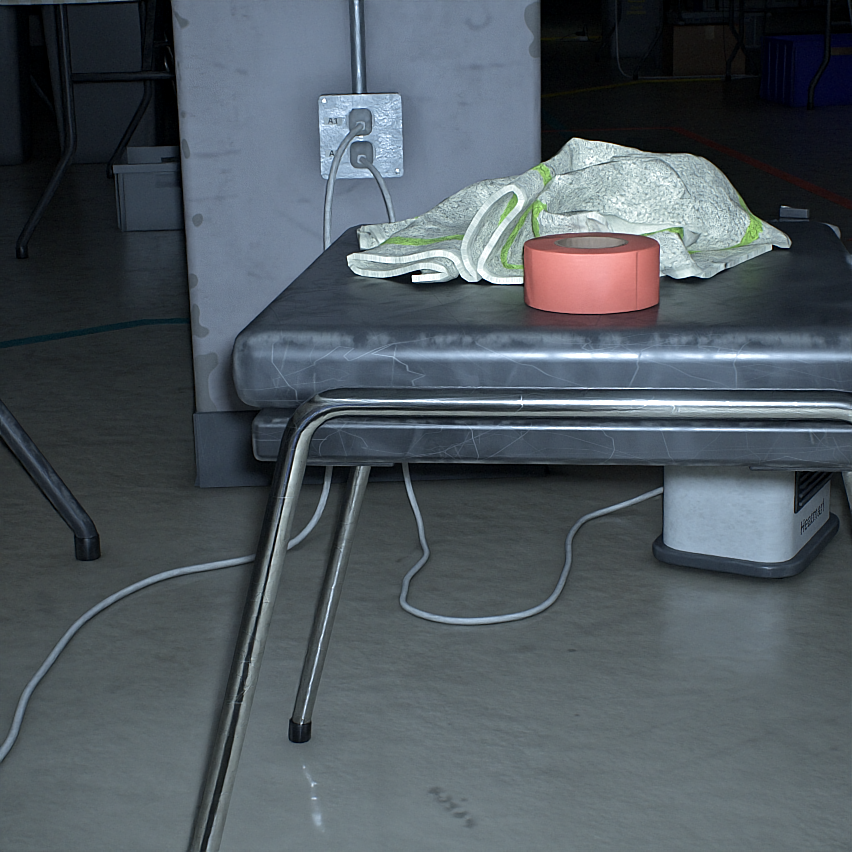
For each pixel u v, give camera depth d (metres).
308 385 0.976
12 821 1.381
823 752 1.464
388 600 1.832
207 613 1.808
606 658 1.669
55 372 2.886
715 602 1.804
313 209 2.154
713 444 0.946
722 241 1.149
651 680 1.616
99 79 3.909
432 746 1.493
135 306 3.419
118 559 1.978
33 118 7.578
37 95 8.875
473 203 1.217
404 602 1.806
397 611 1.801
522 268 1.117
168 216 4.365
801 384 0.942
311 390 0.977
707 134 6.271
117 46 5.725
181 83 2.109
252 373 0.979
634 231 1.125
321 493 2.202
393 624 1.766
